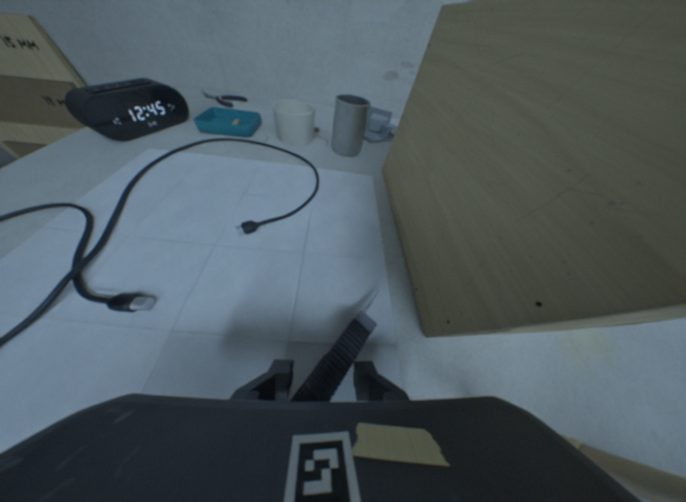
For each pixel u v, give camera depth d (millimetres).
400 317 158
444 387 129
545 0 71
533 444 52
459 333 113
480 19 106
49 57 366
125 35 356
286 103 307
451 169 131
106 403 58
